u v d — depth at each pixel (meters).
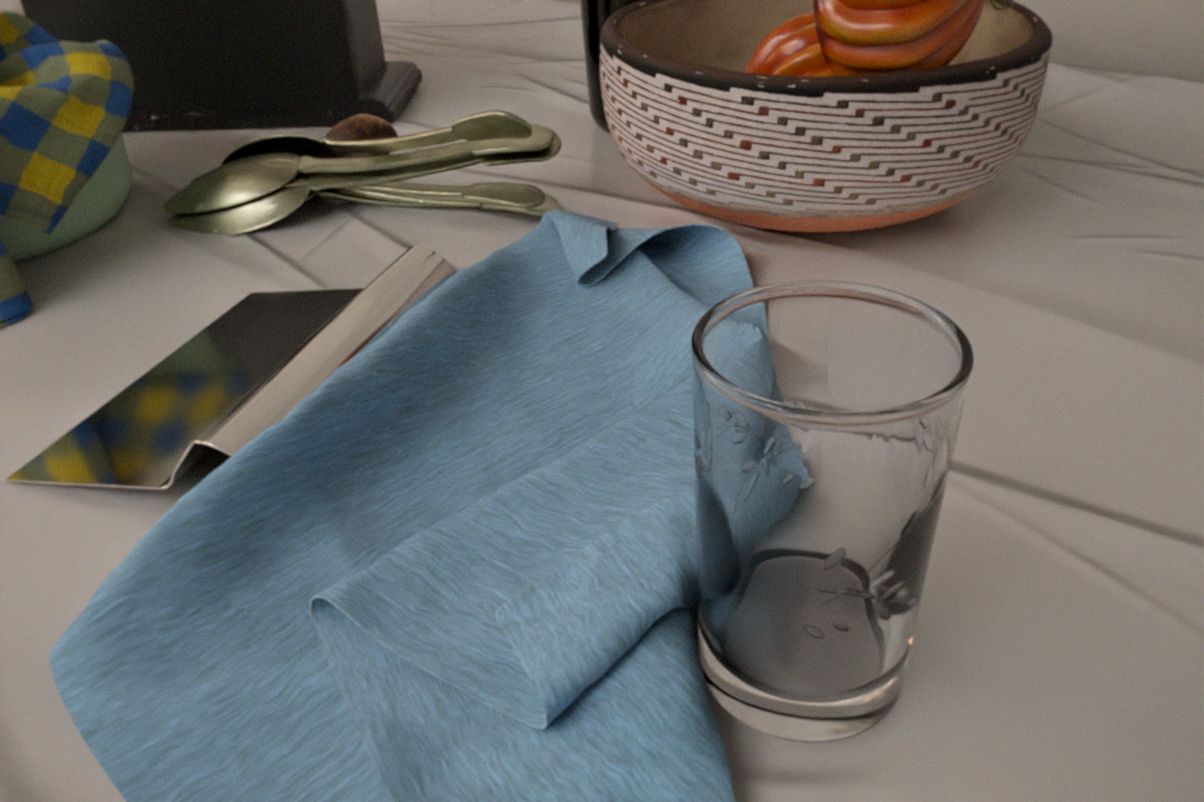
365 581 0.288
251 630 0.286
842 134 0.422
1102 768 0.240
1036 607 0.285
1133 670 0.264
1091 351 0.400
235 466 0.304
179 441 0.355
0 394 0.406
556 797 0.235
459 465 0.349
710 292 0.455
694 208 0.492
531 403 0.381
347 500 0.334
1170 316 0.422
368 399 0.348
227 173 0.536
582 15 0.625
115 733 0.257
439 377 0.386
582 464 0.331
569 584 0.280
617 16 0.522
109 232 0.545
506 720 0.255
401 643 0.276
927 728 0.251
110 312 0.465
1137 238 0.487
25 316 0.465
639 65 0.455
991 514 0.319
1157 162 0.571
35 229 0.505
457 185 0.586
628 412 0.373
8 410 0.395
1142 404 0.368
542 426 0.367
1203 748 0.243
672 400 0.351
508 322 0.430
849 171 0.432
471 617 0.284
